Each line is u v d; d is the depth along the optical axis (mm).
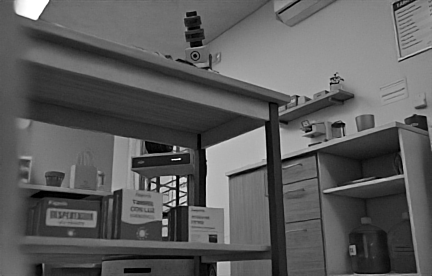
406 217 2578
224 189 4431
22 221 3449
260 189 3284
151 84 1580
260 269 3150
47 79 1661
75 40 1393
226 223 4319
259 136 4137
